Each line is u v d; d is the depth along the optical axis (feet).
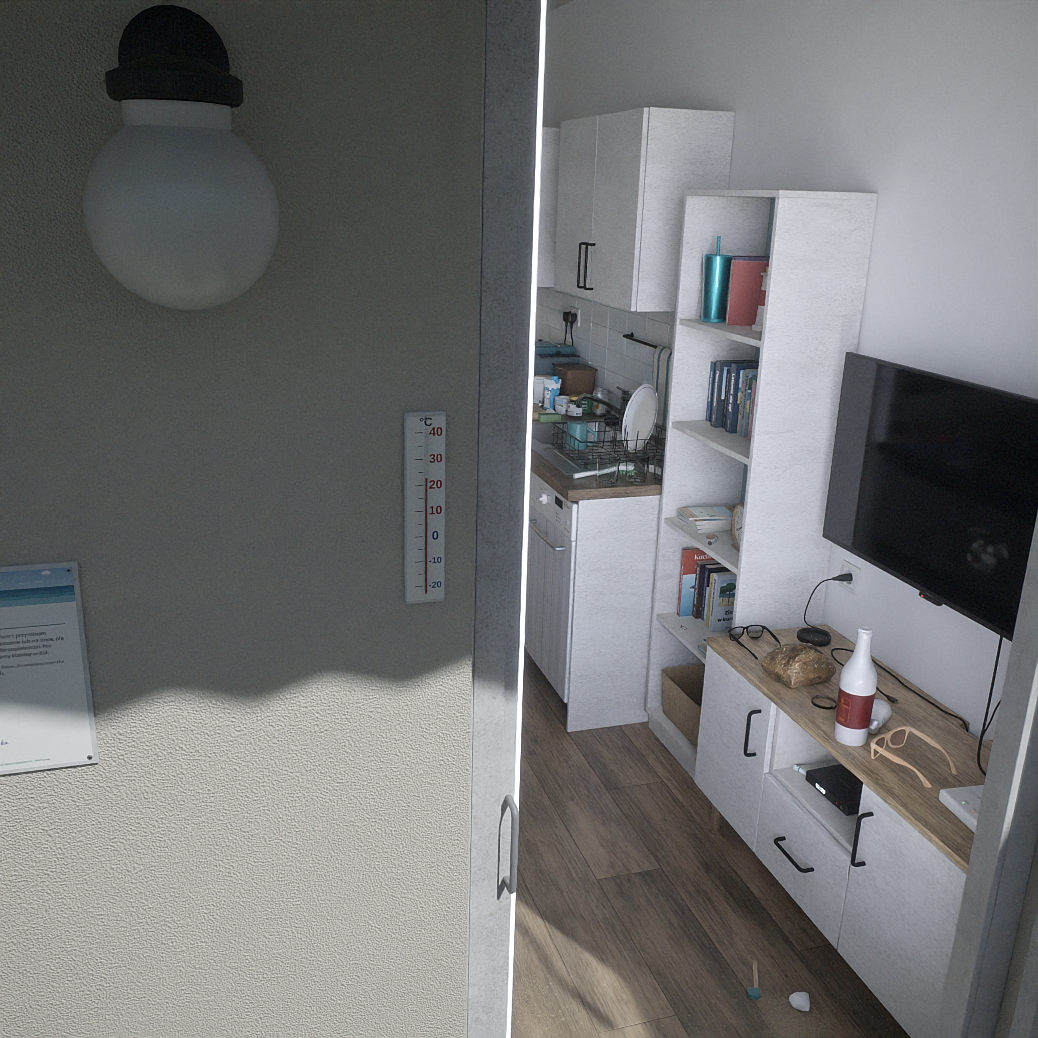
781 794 8.398
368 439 3.338
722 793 9.400
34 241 2.874
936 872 6.608
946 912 6.539
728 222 10.251
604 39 14.155
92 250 2.925
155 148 2.398
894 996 7.115
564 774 10.878
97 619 3.249
